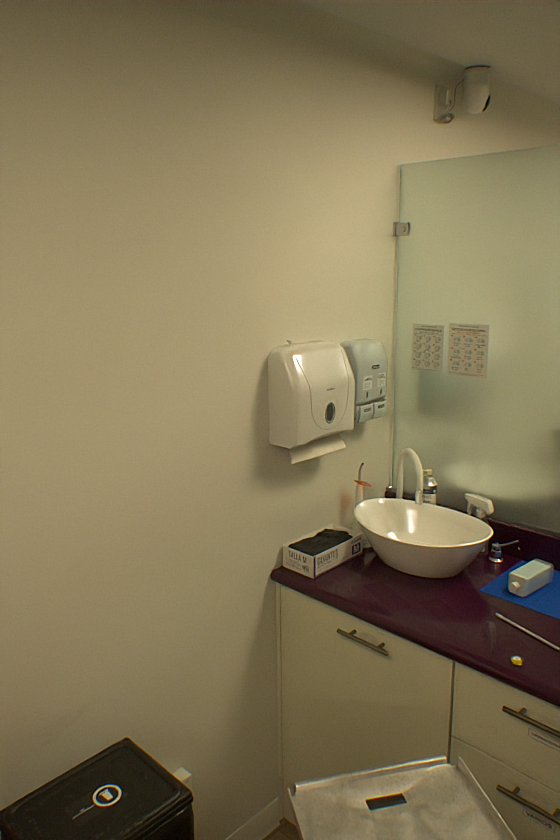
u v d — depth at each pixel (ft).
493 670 5.103
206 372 5.752
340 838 3.674
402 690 5.867
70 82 4.522
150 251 5.171
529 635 5.505
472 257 6.831
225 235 5.682
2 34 4.167
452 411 7.289
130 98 4.859
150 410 5.390
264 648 6.843
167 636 5.874
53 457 4.837
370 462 7.714
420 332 7.400
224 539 6.202
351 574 6.609
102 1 4.600
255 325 6.087
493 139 8.637
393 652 5.866
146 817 4.652
